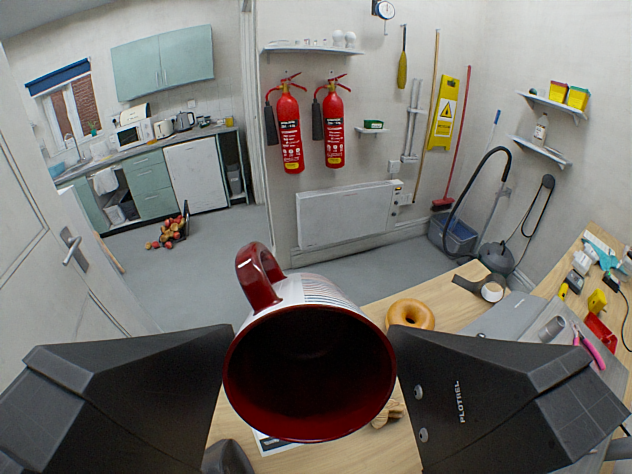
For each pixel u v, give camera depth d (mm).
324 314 181
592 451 87
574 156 834
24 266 247
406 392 83
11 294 200
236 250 1948
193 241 2039
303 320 179
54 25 808
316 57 976
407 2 855
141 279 1612
